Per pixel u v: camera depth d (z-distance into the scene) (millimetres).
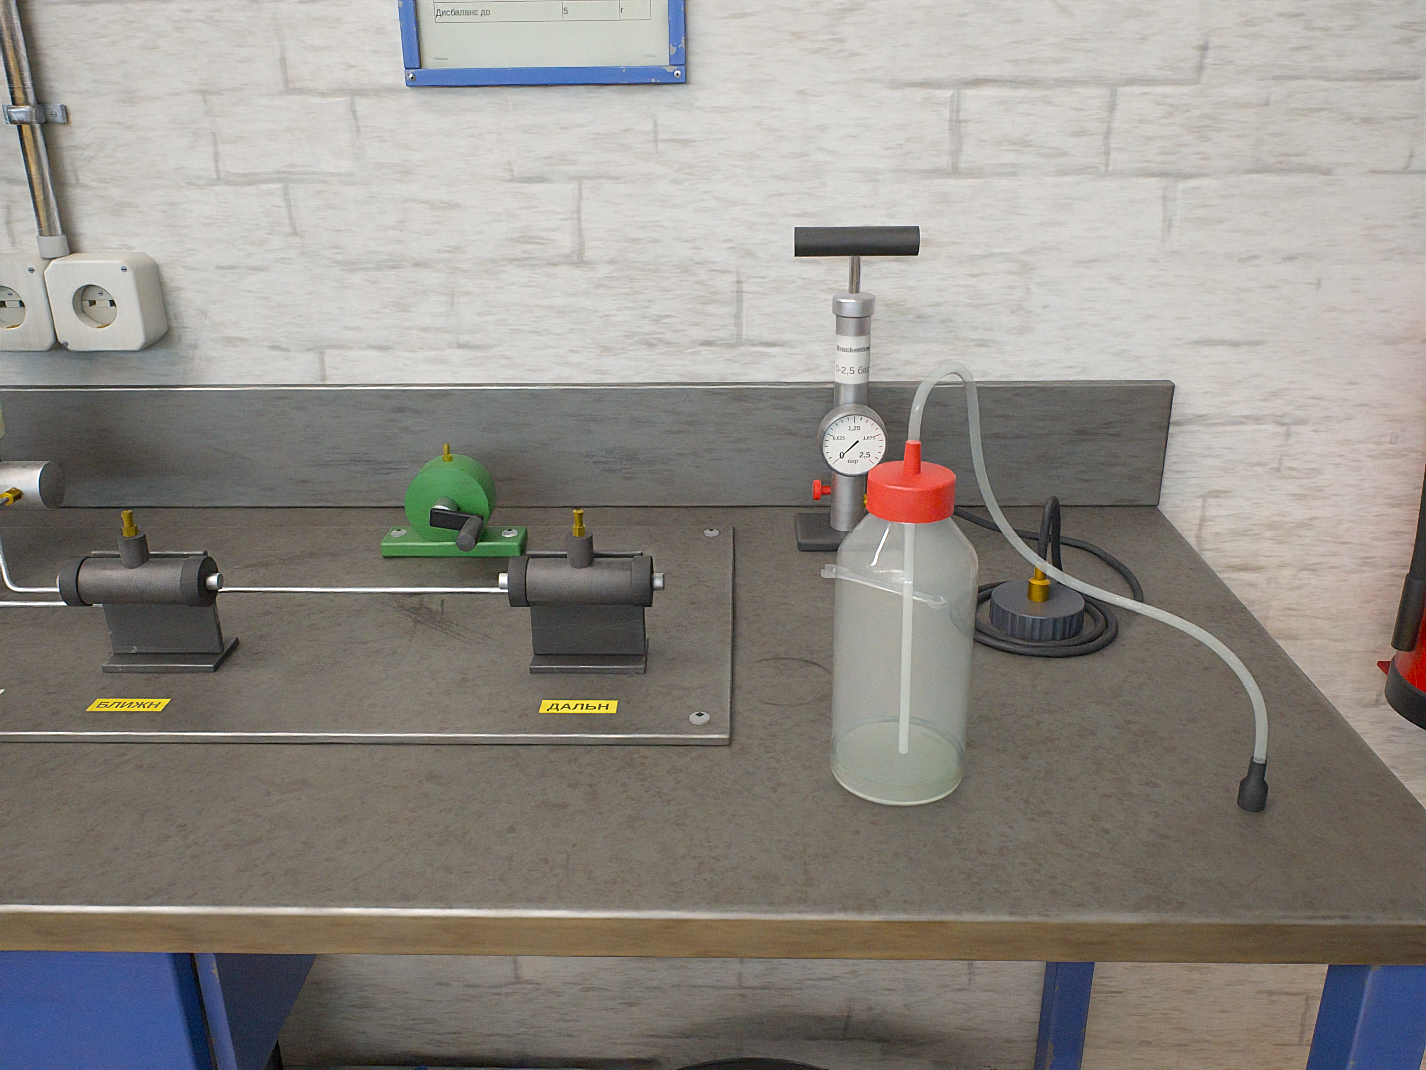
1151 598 970
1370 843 674
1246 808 703
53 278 1085
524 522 1140
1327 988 699
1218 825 691
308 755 771
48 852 681
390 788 735
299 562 1038
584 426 1144
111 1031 682
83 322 1100
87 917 638
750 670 867
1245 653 882
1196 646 893
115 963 664
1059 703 819
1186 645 894
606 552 832
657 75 1040
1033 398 1121
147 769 758
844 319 1012
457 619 932
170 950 645
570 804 718
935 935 627
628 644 857
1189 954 626
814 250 993
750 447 1147
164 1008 675
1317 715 800
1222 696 825
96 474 1176
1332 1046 693
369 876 658
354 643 896
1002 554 1056
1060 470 1146
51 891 649
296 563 1036
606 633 854
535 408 1139
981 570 1025
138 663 859
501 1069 1420
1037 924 622
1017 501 1159
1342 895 633
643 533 1090
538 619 852
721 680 838
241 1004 720
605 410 1138
